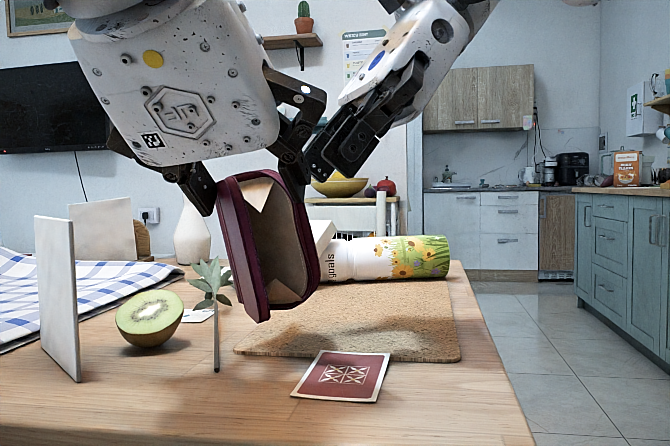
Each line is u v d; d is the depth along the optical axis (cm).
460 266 89.7
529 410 205.0
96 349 46.8
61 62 259.9
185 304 64.3
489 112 487.4
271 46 248.7
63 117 261.5
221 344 47.6
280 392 36.2
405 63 40.8
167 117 31.6
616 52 453.0
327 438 29.4
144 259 100.3
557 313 355.3
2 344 47.8
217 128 31.9
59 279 40.6
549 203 460.3
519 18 507.2
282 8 252.6
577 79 501.7
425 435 29.6
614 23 457.3
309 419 31.9
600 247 314.7
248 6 255.5
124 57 28.1
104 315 59.5
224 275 61.9
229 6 28.5
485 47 514.6
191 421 31.9
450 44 42.3
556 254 462.1
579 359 262.6
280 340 47.3
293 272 40.8
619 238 283.2
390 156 248.1
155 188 270.8
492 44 513.3
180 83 29.5
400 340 46.5
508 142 515.7
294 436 29.7
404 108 42.4
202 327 53.5
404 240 74.5
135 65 28.7
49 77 262.2
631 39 419.4
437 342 45.7
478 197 470.6
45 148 265.9
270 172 40.5
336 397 34.8
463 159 524.5
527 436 29.2
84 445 31.7
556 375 241.5
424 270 74.1
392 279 76.7
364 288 70.4
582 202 350.9
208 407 33.9
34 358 44.6
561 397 216.8
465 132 522.4
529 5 504.8
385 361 40.9
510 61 511.4
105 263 81.1
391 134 247.4
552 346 284.2
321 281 73.6
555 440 180.8
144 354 45.1
